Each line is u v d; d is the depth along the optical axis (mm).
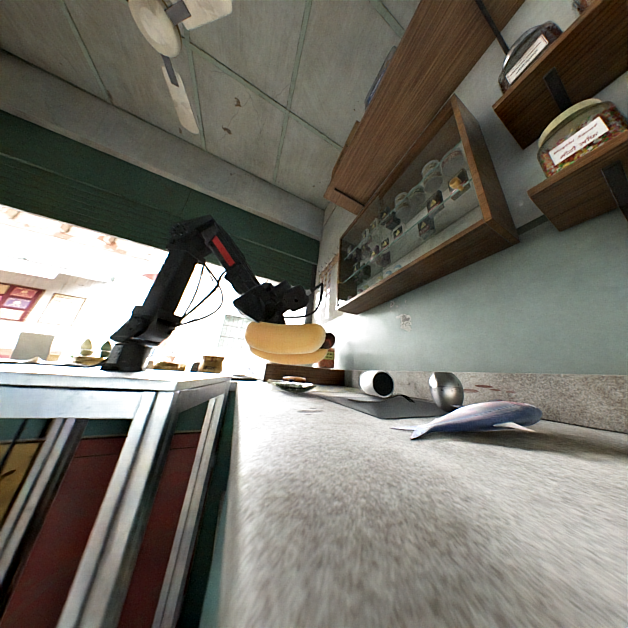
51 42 1176
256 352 264
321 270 1886
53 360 912
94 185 1301
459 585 52
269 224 1886
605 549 68
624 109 358
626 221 331
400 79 731
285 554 57
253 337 251
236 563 59
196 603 580
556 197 328
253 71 1232
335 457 127
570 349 359
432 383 361
